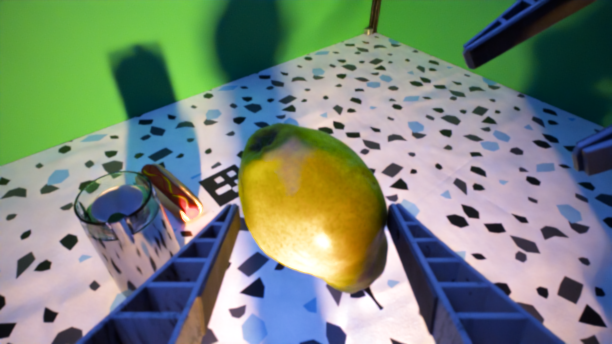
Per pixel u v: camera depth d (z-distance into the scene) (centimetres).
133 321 9.1
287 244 13.0
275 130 14.3
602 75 71.5
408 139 70.9
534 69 80.5
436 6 91.6
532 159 67.1
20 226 53.7
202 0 71.0
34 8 54.7
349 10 99.6
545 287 47.8
